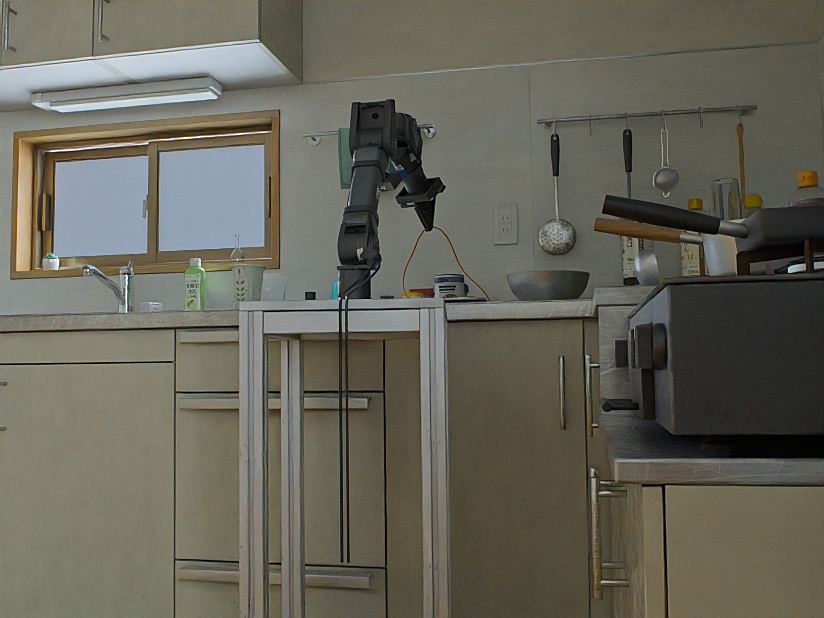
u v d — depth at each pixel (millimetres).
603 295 1400
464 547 1744
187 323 1879
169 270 2594
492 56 2440
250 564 1330
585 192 2356
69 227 2811
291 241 2527
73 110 2617
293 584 1631
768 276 763
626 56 2355
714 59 2306
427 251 2438
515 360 1748
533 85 2406
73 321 1939
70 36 2318
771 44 2276
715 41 2312
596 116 2323
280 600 1818
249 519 1334
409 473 1778
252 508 1336
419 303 1335
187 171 2703
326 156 2522
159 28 2262
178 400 1898
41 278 2699
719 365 769
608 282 2327
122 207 2775
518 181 2397
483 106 2432
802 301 757
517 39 2428
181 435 1891
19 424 1979
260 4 2227
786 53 2268
